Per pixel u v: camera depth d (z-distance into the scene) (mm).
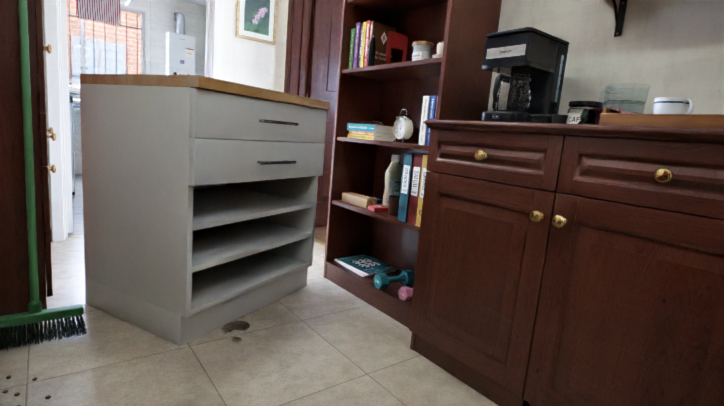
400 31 2138
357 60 2056
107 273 1632
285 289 1973
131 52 7373
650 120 945
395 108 2187
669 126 916
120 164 1520
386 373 1406
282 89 3206
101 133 1555
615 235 988
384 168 2273
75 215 3163
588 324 1038
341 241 2290
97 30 7023
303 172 1873
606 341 1006
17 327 1380
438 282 1434
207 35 2884
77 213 3230
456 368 1412
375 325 1755
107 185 1571
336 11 3206
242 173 1536
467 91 1648
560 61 1362
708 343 850
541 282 1138
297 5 3053
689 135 851
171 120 1367
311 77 3178
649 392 937
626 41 1324
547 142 1107
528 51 1251
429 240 1460
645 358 941
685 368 882
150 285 1511
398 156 2061
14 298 1518
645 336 940
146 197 1469
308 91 3221
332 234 2245
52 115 2381
